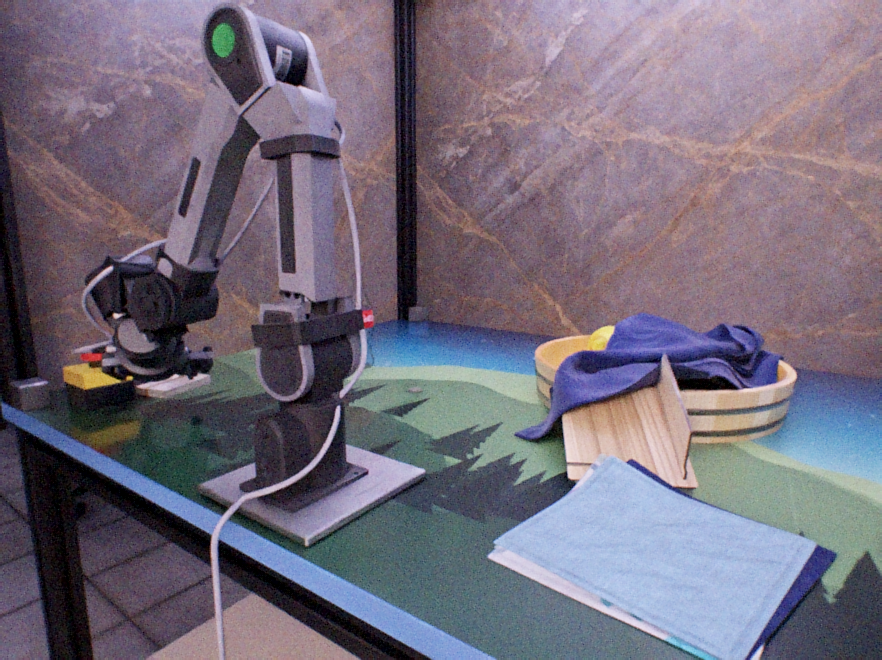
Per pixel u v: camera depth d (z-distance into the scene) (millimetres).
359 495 529
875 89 920
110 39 894
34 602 1558
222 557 540
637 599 391
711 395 665
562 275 1291
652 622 369
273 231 1188
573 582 410
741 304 1083
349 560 442
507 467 613
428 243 1502
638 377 681
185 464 617
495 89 1318
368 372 1000
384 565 436
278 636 1110
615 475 562
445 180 1439
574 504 523
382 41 1386
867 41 917
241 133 525
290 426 510
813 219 996
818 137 974
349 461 604
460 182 1414
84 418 760
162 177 986
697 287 1125
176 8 972
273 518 487
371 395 867
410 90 1443
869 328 972
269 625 1140
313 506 508
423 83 1434
